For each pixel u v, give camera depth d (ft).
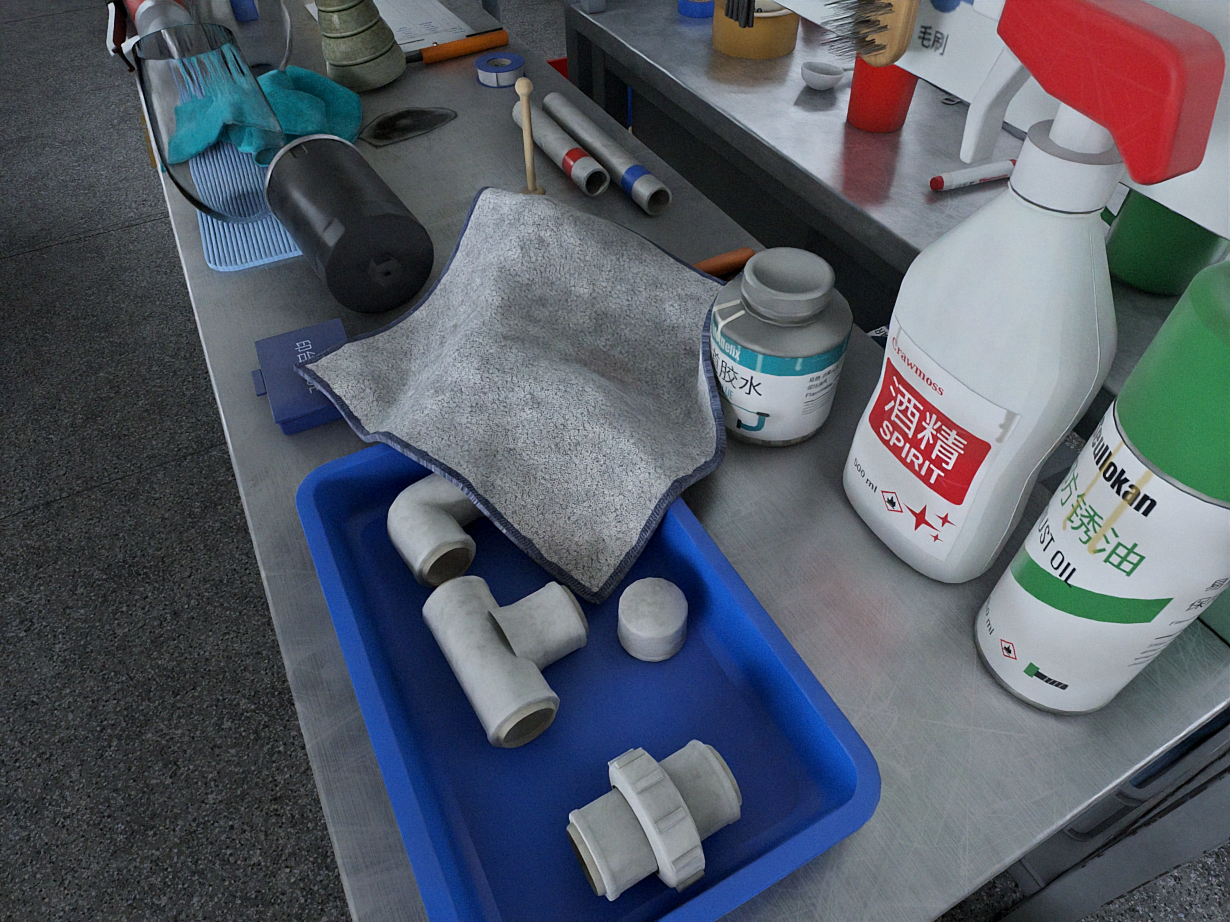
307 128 2.233
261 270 1.894
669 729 1.110
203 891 3.322
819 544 1.336
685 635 1.193
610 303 1.672
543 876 0.982
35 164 7.697
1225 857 3.380
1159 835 2.210
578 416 1.367
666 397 1.561
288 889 3.328
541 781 1.062
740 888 0.878
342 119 2.409
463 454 1.306
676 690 1.150
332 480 1.309
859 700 1.147
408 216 1.648
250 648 4.102
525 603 1.134
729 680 1.160
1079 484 0.928
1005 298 0.943
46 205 7.161
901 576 1.292
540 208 1.660
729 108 2.772
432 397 1.403
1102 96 0.788
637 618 1.135
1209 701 1.140
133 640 4.136
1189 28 0.741
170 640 4.135
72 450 5.070
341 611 1.123
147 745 3.753
